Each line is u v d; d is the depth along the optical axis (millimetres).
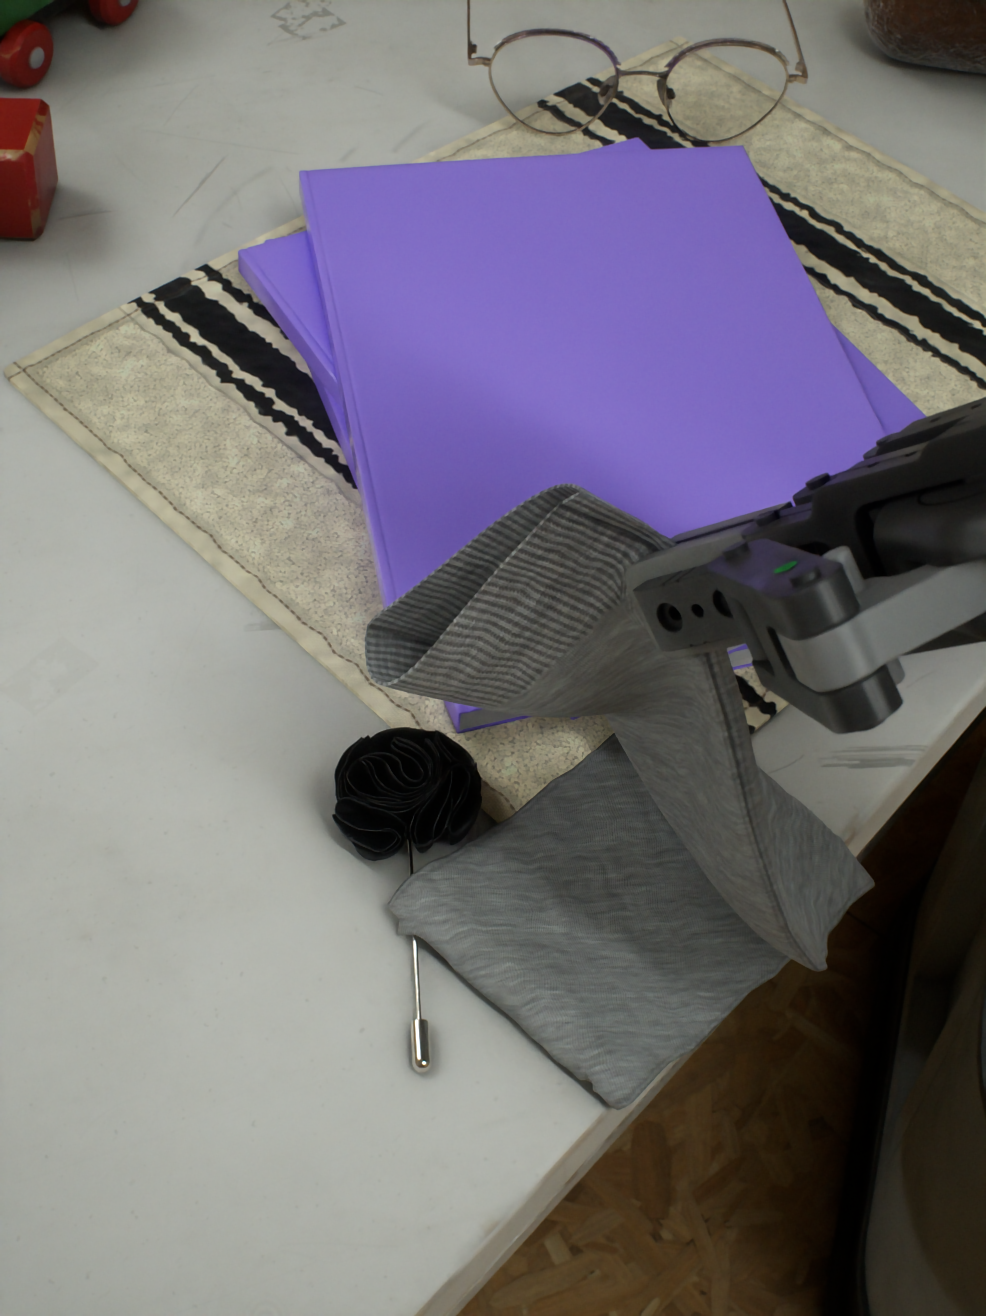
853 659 283
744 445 582
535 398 591
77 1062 460
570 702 424
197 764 525
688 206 666
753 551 328
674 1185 1041
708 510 562
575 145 736
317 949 487
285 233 686
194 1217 435
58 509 588
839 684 284
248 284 650
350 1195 442
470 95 760
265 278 638
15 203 664
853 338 666
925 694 559
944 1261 825
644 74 709
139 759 525
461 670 405
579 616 398
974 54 780
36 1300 418
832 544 332
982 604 285
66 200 697
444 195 661
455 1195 443
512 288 627
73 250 677
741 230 658
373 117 745
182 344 641
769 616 297
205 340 643
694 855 462
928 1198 842
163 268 672
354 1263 430
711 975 487
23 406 619
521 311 619
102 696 539
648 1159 1051
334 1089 460
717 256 647
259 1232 434
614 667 411
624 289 631
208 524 585
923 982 1040
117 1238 430
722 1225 1026
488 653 402
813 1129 1069
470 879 494
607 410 589
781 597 283
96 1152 444
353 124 741
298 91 755
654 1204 1033
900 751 543
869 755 542
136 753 526
